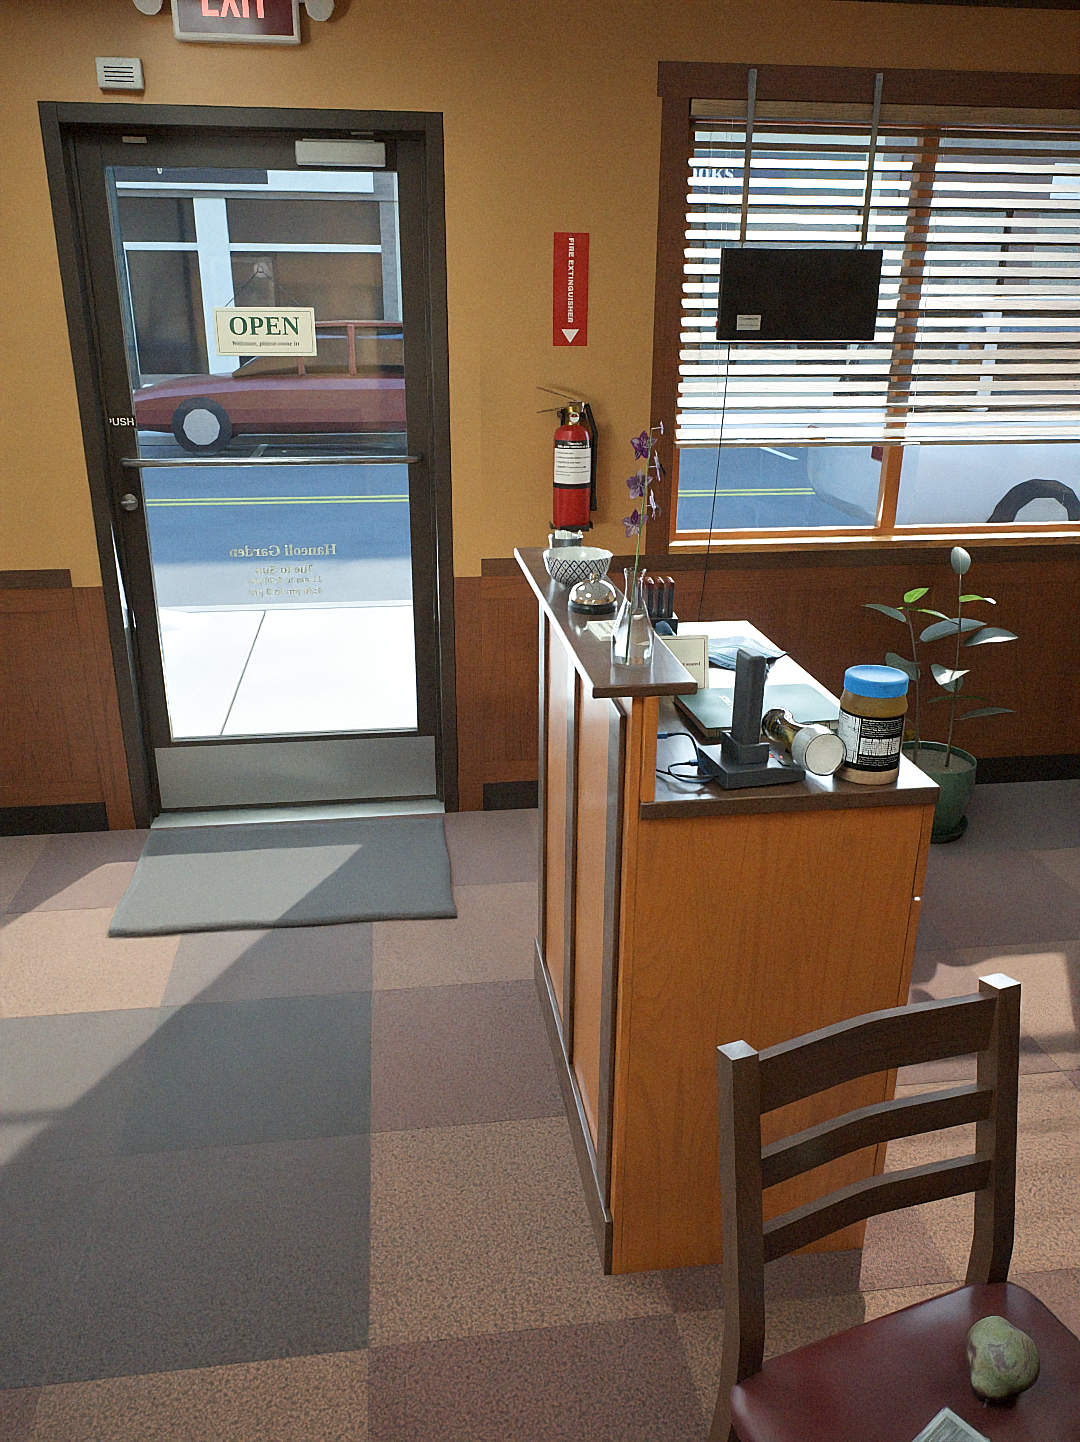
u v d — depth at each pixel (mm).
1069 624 3743
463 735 3590
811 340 3279
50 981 2750
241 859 3341
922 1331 1288
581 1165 2124
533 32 2930
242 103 2897
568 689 2057
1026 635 3738
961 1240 2000
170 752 3564
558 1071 2396
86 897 3139
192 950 2885
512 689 3558
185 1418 1675
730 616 3572
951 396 3464
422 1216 2047
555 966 2477
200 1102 2336
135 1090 2371
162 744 3553
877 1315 1851
